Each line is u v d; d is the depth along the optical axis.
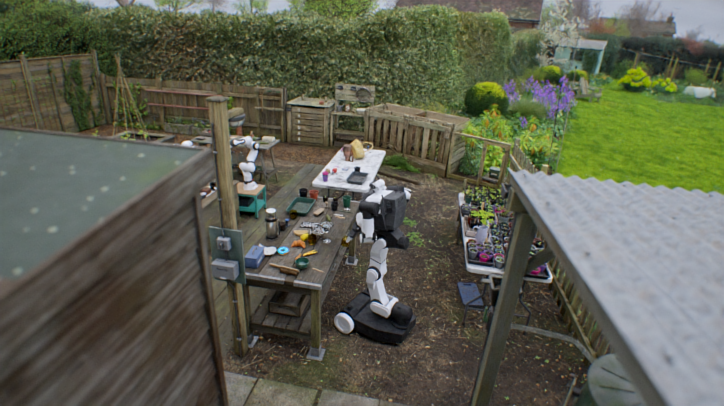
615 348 0.716
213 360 1.487
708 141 11.309
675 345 0.653
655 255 1.032
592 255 0.971
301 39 9.925
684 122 13.500
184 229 1.194
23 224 0.813
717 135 12.039
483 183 7.390
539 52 20.932
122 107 9.940
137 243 0.934
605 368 1.691
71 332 0.813
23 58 7.688
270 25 9.927
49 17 9.591
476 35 13.316
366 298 3.893
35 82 8.047
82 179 1.006
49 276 0.703
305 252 3.483
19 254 0.725
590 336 3.766
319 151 8.958
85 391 0.866
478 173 7.387
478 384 2.118
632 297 0.786
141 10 10.662
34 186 0.961
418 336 3.712
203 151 1.188
